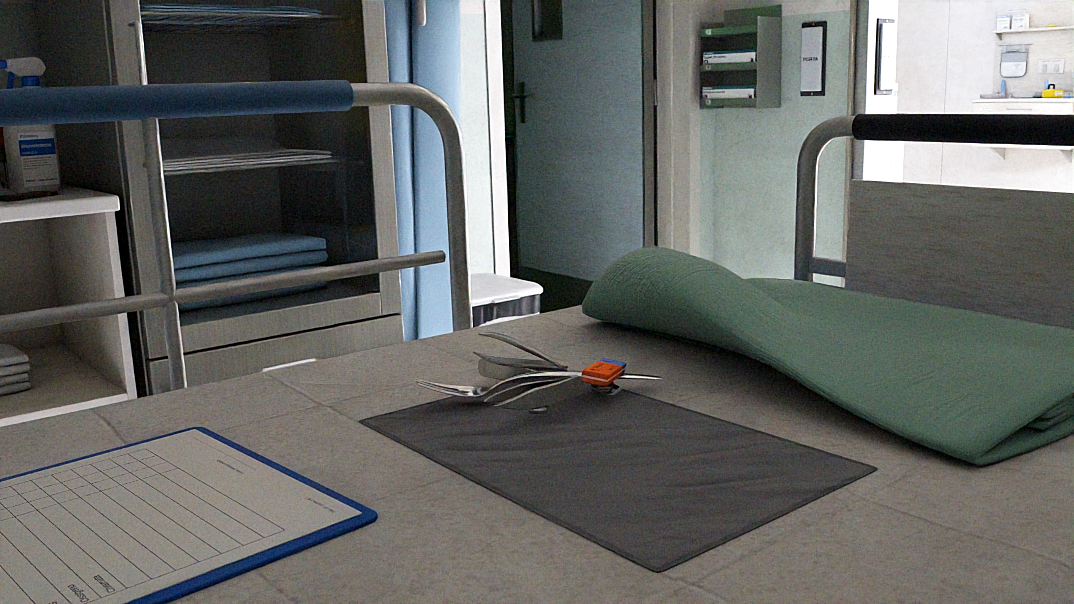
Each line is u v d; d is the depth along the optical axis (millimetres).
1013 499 534
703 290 812
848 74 3164
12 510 552
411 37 2267
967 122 992
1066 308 943
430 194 2308
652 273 869
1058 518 505
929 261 1052
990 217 990
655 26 3841
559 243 4240
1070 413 641
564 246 4214
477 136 3005
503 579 468
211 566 480
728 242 3723
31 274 2222
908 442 629
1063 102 8169
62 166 2174
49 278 2249
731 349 791
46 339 2264
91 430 697
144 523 531
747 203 3620
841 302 937
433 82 2246
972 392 656
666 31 3592
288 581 471
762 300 815
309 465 622
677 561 478
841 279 3312
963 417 622
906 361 734
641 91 3678
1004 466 583
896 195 1070
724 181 3691
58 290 2235
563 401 734
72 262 2075
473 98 2974
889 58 3170
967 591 435
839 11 3185
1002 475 569
